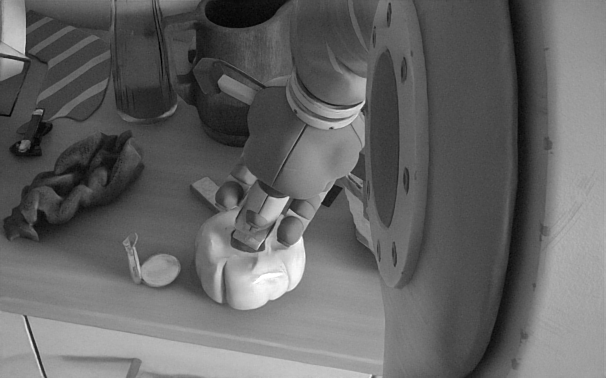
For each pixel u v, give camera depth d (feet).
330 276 2.889
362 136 2.092
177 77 3.245
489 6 0.379
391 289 0.530
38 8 4.004
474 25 0.385
